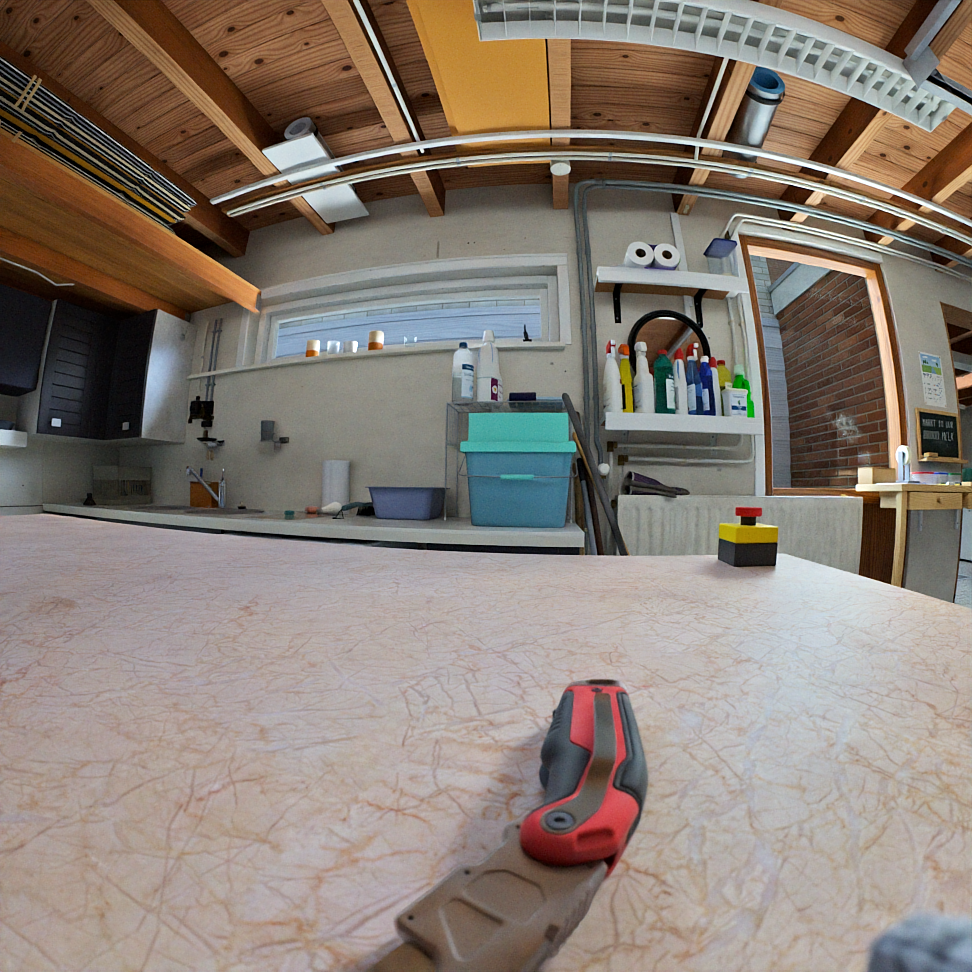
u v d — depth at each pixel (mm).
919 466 1485
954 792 61
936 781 70
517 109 1153
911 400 1493
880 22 427
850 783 90
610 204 1753
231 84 977
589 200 1769
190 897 58
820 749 115
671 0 563
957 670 131
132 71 749
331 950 54
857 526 1462
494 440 1376
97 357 1703
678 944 53
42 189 691
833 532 1485
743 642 244
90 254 1258
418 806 112
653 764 130
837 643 213
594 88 1144
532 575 504
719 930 54
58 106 611
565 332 1777
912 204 1084
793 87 871
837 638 221
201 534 763
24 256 979
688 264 1698
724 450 1679
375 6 777
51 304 1367
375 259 1930
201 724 140
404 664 233
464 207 1863
